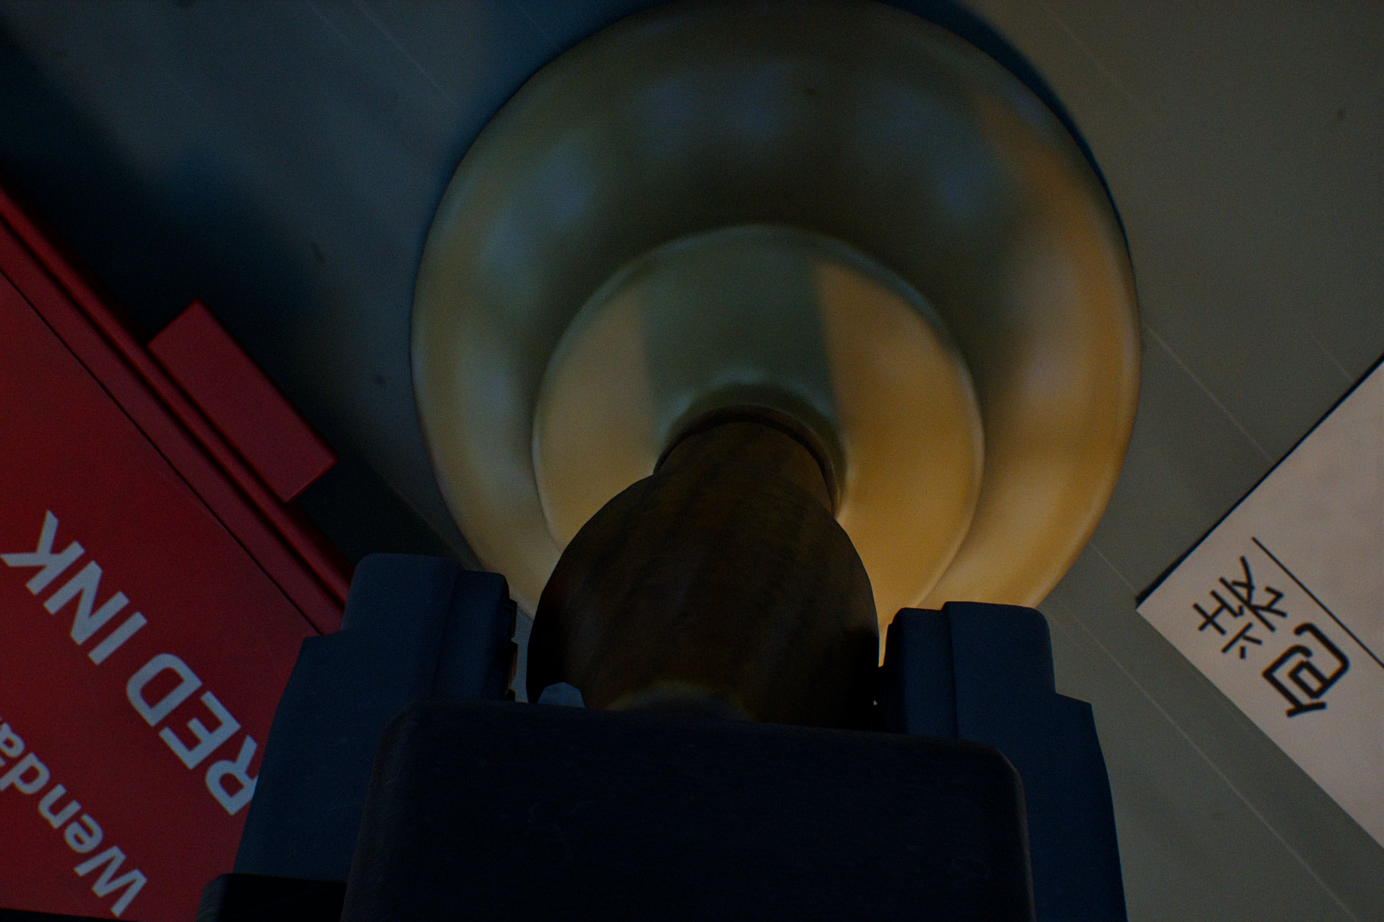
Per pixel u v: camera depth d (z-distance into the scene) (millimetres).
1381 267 349
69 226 358
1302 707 360
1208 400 354
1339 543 356
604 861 142
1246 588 357
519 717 151
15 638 352
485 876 140
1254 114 347
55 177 357
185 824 355
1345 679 359
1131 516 357
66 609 351
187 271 358
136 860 357
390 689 203
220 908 180
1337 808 363
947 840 145
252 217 356
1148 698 361
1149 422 355
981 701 207
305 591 349
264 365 360
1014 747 202
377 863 141
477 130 352
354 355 359
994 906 141
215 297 358
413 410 360
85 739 354
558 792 146
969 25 346
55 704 353
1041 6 346
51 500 348
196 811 355
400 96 352
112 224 357
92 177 356
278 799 192
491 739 149
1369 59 344
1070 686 362
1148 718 362
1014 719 205
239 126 354
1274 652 359
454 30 350
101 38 353
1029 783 199
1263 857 365
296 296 358
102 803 355
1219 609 358
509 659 223
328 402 360
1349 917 366
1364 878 364
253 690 351
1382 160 347
